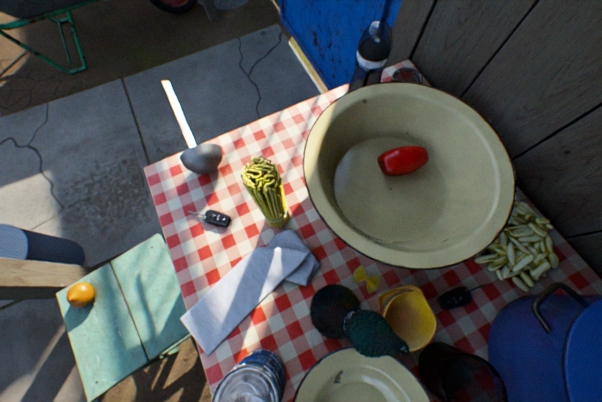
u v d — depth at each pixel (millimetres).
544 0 400
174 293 784
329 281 494
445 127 526
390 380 411
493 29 478
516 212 491
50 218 1335
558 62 414
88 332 753
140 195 1371
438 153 560
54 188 1394
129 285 795
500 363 411
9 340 1146
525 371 366
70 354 1121
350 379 429
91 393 702
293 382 438
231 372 351
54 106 1583
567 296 397
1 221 1335
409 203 541
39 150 1477
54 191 1388
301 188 562
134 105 1578
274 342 460
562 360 318
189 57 1707
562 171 475
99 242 1287
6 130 1527
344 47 1184
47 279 894
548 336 350
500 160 459
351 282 492
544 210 535
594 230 471
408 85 520
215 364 450
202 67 1675
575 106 418
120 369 719
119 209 1345
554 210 517
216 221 529
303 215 540
